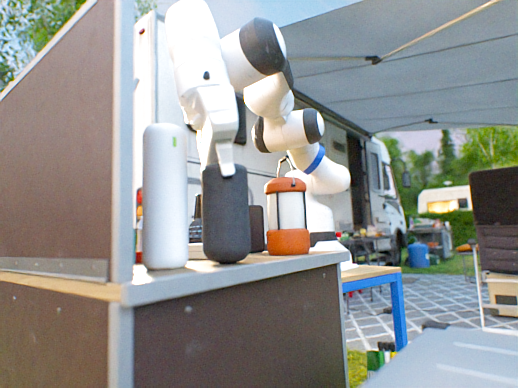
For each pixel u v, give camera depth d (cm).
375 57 295.7
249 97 80.8
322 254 58.5
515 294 271.4
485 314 285.6
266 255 64.4
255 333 44.6
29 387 43.5
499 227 218.3
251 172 338.1
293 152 108.8
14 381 47.4
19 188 52.6
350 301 363.4
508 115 433.9
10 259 52.8
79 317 35.5
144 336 32.1
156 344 33.0
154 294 31.6
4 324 52.2
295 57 310.8
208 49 51.2
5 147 59.5
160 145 44.2
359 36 266.4
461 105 410.1
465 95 374.2
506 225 216.1
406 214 1067.4
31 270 46.2
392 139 3846.0
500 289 277.9
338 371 61.4
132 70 34.8
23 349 45.9
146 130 45.2
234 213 46.6
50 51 47.7
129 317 31.0
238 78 59.0
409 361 31.6
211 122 41.6
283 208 62.5
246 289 44.2
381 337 236.6
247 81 60.0
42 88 48.8
